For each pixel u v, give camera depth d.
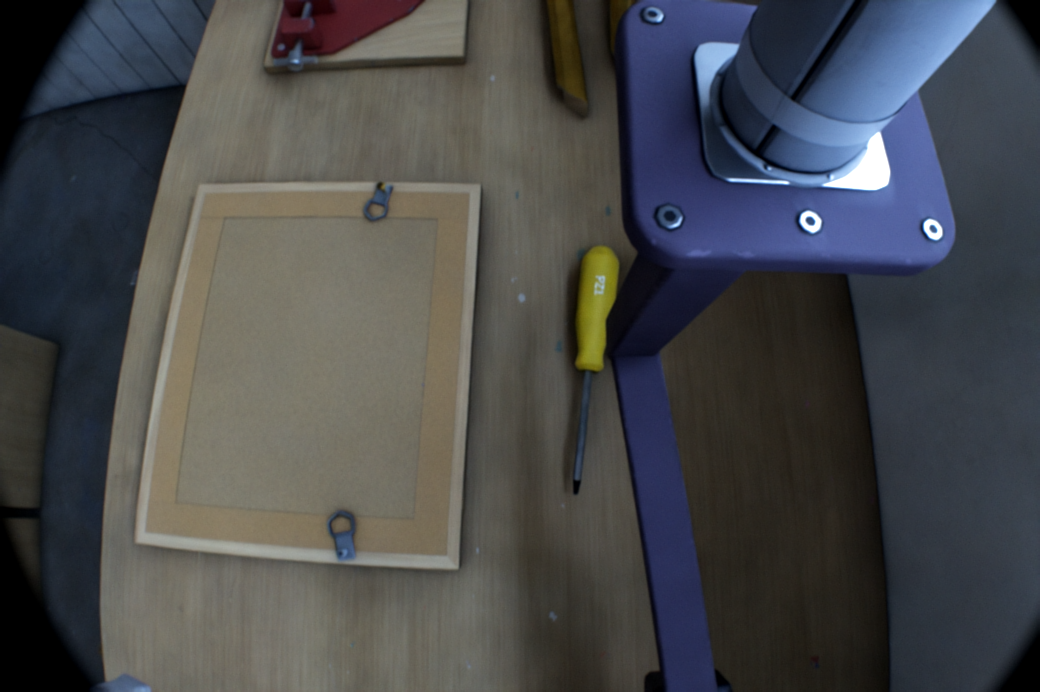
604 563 0.354
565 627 0.343
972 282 0.282
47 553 1.143
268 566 0.348
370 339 0.378
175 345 0.373
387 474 0.354
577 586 0.350
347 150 0.433
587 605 0.347
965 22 0.051
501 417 0.378
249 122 0.440
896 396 0.355
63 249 1.364
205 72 0.455
